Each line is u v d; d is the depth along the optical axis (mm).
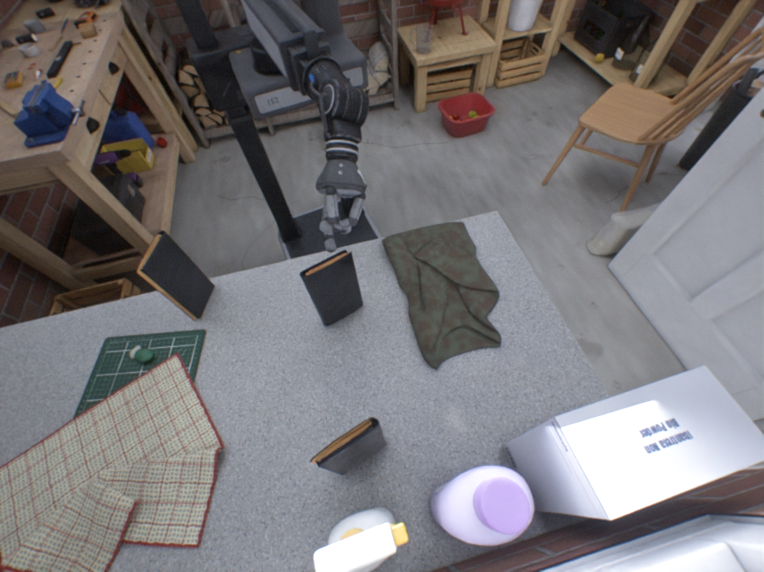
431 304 700
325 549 311
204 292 753
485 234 827
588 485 342
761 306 1181
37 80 1452
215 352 701
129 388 663
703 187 1253
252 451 596
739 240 1197
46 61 1546
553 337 677
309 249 1679
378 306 737
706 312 1356
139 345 703
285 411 629
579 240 1927
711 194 1246
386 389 641
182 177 2421
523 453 492
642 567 305
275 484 567
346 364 671
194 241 2087
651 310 1609
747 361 1267
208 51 977
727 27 2110
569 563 363
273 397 644
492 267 774
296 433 608
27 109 1101
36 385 684
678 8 1948
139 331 737
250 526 538
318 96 591
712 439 352
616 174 2193
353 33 2554
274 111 941
